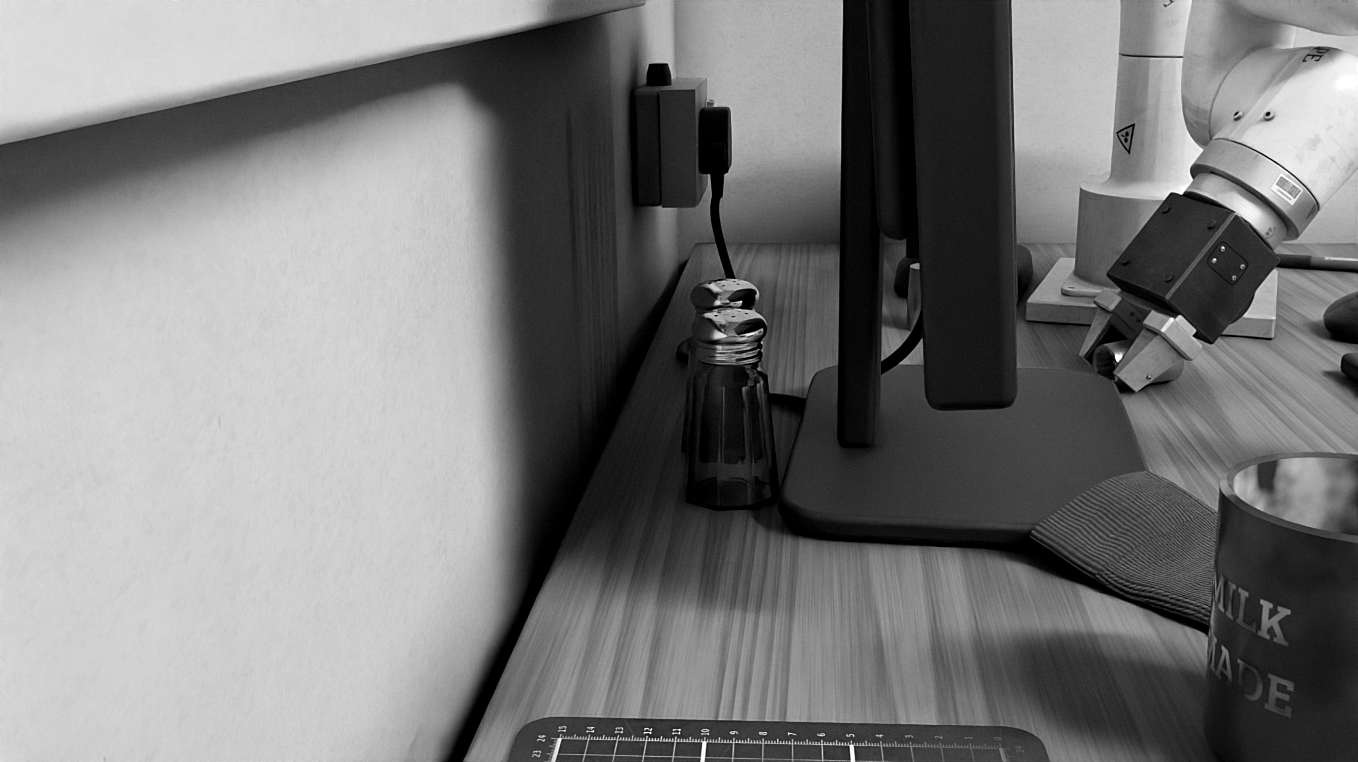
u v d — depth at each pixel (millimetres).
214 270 322
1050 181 1350
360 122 424
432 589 509
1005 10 454
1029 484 681
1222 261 843
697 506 702
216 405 324
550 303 730
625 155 1009
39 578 251
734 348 679
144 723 291
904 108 546
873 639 560
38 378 250
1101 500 633
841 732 488
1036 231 1365
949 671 533
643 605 594
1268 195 834
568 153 778
